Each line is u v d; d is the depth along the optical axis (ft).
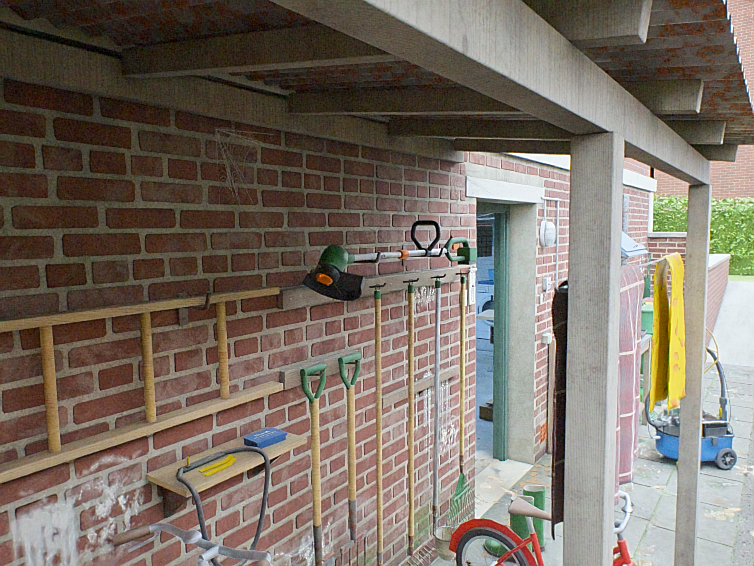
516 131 7.039
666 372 7.753
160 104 5.224
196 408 5.559
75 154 4.744
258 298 6.486
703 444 13.763
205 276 5.888
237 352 6.268
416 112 5.537
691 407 8.030
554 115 2.847
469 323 10.963
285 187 6.775
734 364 24.313
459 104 5.248
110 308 4.756
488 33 1.965
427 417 9.784
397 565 9.196
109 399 5.085
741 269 38.194
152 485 5.490
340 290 6.954
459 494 10.444
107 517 5.117
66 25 4.379
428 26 1.640
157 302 5.114
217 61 4.146
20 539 4.531
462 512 11.073
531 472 13.887
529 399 14.203
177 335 5.630
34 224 4.510
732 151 7.427
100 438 4.779
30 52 4.294
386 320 8.628
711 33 3.188
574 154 3.471
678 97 4.196
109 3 3.862
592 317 3.488
